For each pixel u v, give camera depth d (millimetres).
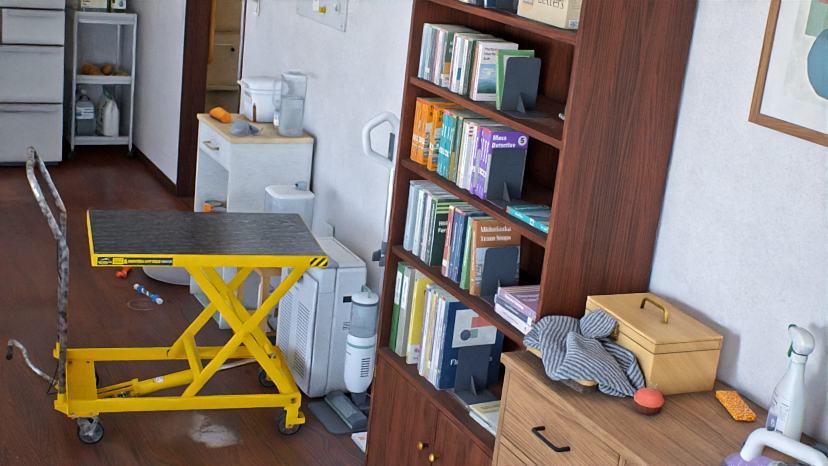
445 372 3251
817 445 2322
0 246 5348
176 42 6306
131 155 7090
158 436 3786
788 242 2453
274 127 4724
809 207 2398
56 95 6554
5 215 5784
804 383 2316
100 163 6899
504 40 3070
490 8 2957
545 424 2528
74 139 6917
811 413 2414
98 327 4580
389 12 4047
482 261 3062
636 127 2687
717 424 2410
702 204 2682
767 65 2455
